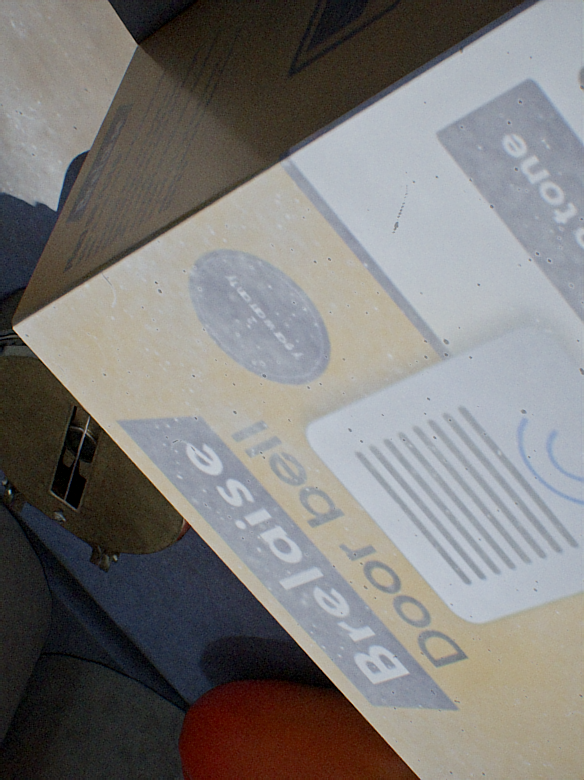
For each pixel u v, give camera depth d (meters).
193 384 0.394
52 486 0.528
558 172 0.320
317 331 0.369
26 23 0.448
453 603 0.403
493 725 0.423
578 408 0.353
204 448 0.406
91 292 0.390
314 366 0.375
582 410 0.352
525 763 0.427
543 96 0.312
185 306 0.380
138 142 0.404
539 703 0.411
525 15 0.304
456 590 0.400
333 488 0.396
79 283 0.390
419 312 0.354
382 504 0.393
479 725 0.425
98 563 0.546
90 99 0.454
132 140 0.407
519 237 0.333
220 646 0.574
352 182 0.341
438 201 0.335
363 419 0.379
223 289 0.373
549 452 0.363
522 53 0.308
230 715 0.550
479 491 0.378
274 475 0.402
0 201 0.490
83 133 0.462
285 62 0.366
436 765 0.442
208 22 0.408
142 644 0.591
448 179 0.331
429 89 0.321
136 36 0.436
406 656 0.421
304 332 0.371
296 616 0.429
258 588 0.428
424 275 0.348
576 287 0.334
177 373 0.394
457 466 0.376
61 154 0.470
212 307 0.377
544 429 0.360
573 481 0.365
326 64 0.350
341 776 0.529
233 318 0.377
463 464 0.375
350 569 0.410
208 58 0.398
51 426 0.509
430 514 0.389
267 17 0.384
